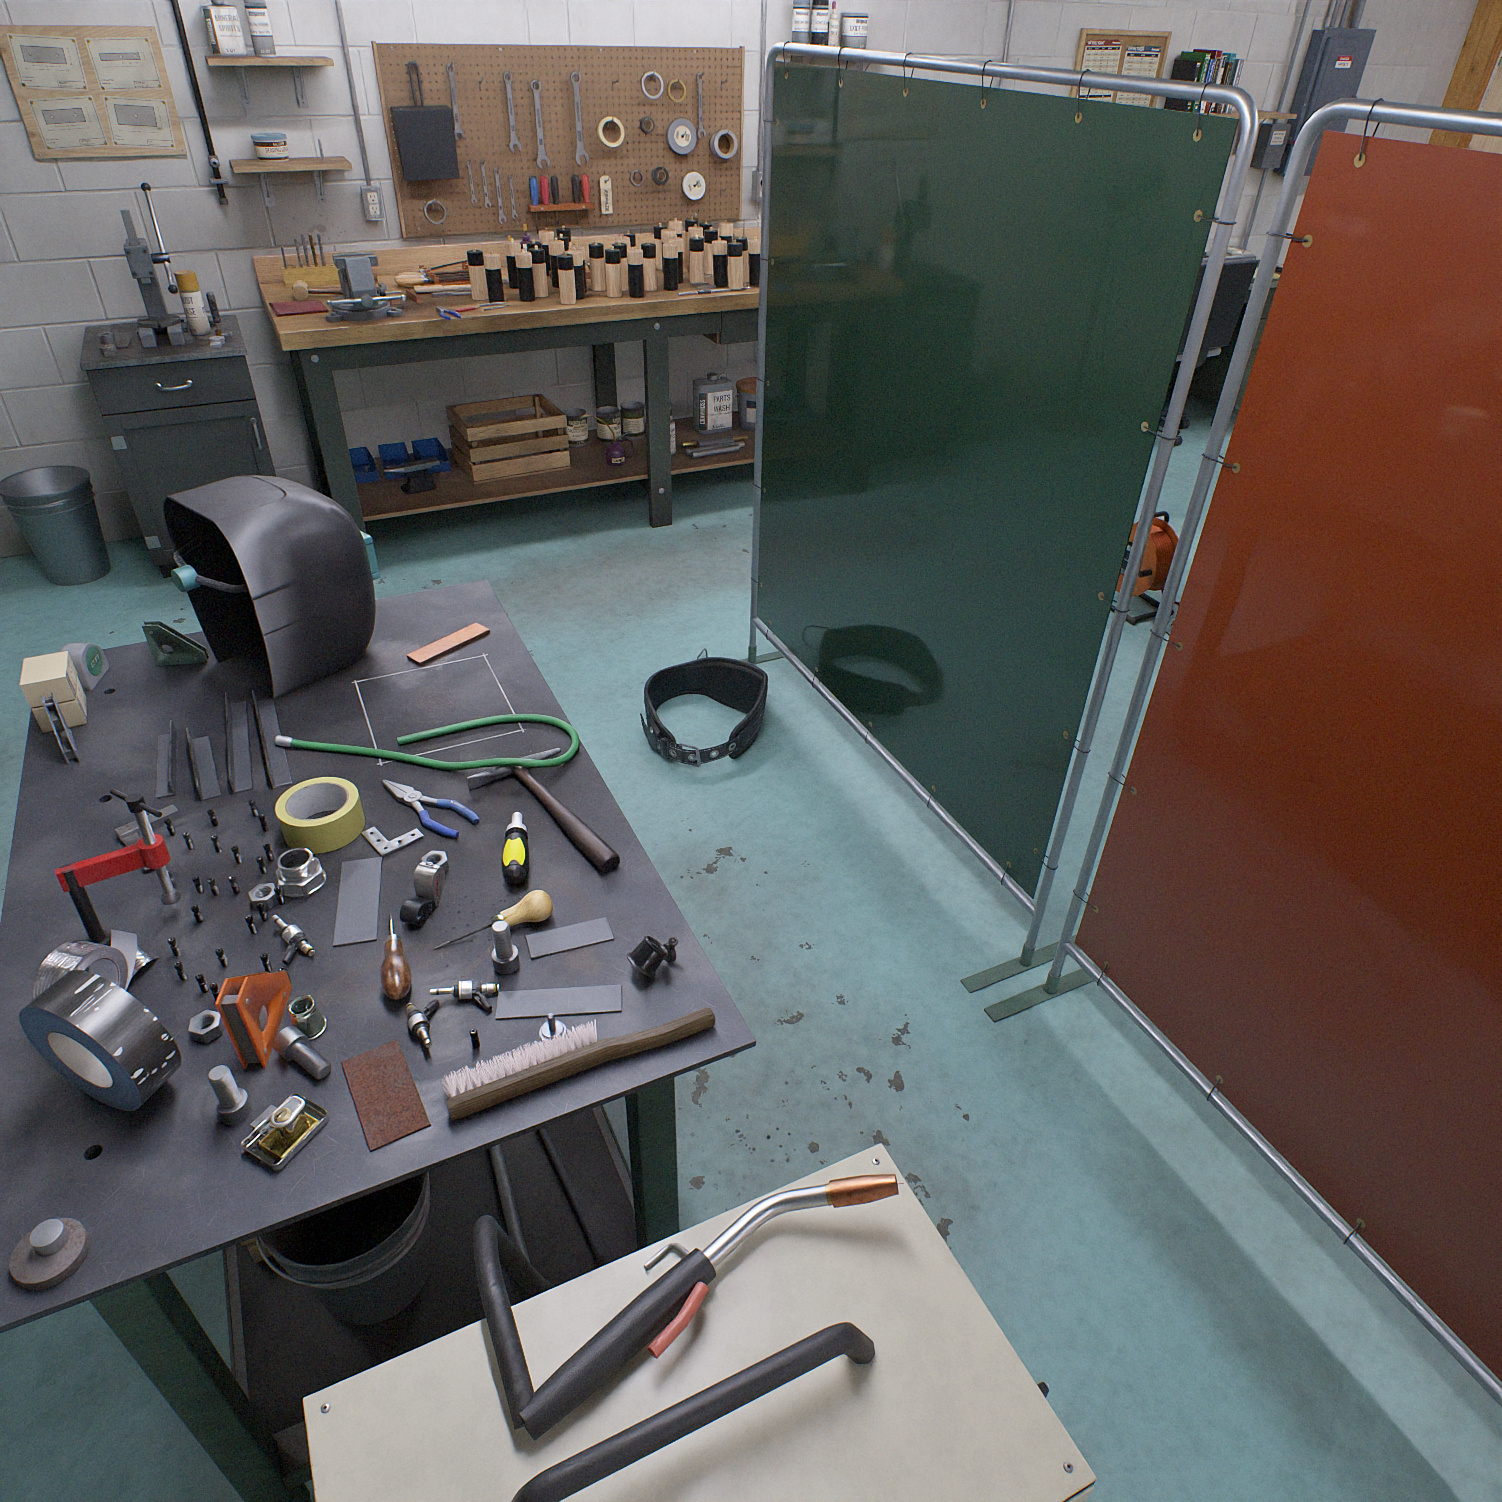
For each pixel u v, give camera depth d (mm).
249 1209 947
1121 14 4626
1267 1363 1669
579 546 4076
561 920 1256
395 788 1437
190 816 1392
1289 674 1523
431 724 1582
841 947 2385
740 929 2422
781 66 2366
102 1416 1557
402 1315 1493
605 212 4090
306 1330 1472
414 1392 764
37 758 1485
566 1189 1649
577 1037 1083
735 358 4727
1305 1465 1550
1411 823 1402
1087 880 2077
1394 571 1338
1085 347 1731
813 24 3993
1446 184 1168
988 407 1998
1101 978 2108
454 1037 1110
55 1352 1628
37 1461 1506
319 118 3549
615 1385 772
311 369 3344
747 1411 760
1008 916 2482
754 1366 736
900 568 2430
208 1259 1757
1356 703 1434
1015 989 2297
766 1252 858
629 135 3987
